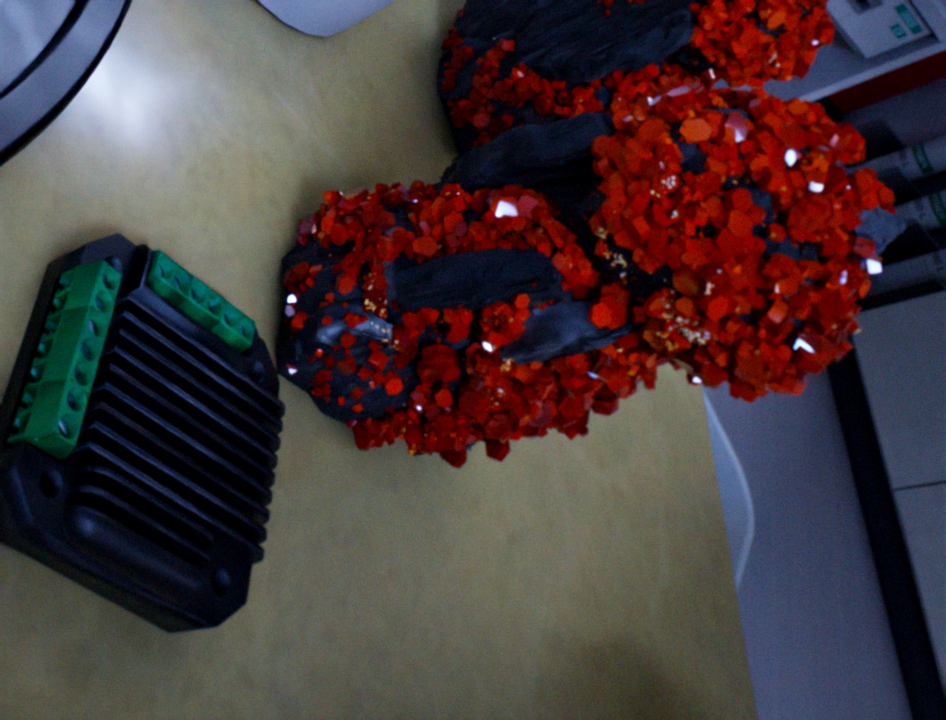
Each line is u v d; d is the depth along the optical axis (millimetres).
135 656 145
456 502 208
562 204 179
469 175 186
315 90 228
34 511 132
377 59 251
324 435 189
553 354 173
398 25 264
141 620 148
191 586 140
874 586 2800
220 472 153
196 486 146
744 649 267
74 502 136
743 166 155
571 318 167
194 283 161
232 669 156
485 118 253
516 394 180
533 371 177
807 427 2898
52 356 142
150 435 144
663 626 244
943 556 2699
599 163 167
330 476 186
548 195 182
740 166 155
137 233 175
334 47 240
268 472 157
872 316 3105
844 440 3065
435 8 282
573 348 170
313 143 220
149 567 137
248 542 149
